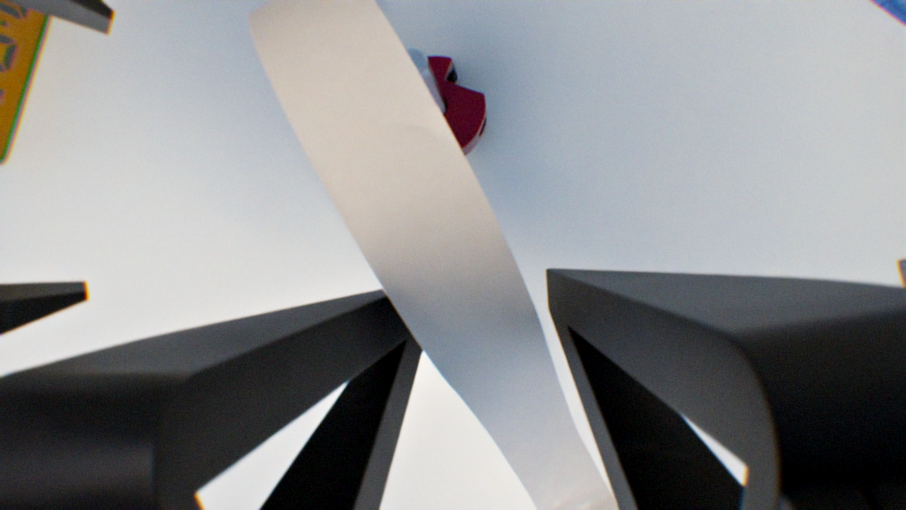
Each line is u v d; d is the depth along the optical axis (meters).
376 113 0.070
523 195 0.257
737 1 0.244
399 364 0.090
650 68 0.249
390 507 0.267
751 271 0.246
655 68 0.249
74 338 0.284
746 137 0.245
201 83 0.273
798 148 0.243
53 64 0.282
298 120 0.071
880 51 0.238
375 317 0.079
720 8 0.245
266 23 0.080
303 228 0.269
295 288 0.270
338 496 0.069
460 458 0.263
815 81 0.241
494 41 0.257
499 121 0.257
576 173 0.254
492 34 0.257
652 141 0.250
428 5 0.260
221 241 0.274
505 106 0.257
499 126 0.257
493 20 0.256
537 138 0.255
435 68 0.231
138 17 0.276
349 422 0.080
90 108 0.280
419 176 0.071
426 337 0.079
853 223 0.241
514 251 0.258
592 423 0.081
